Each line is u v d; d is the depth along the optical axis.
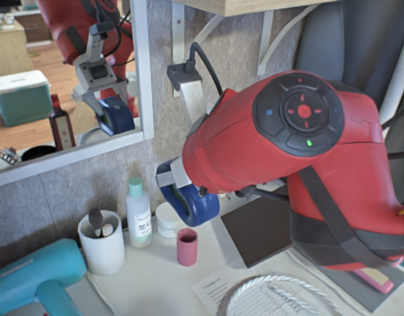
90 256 0.600
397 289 0.611
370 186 0.293
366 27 0.670
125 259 0.655
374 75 0.717
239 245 0.667
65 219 0.656
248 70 0.739
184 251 0.625
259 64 0.743
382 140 0.317
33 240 0.638
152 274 0.634
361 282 0.619
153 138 0.682
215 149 0.307
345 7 0.692
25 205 0.593
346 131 0.274
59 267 0.561
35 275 0.547
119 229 0.598
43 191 0.600
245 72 0.737
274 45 0.702
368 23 0.663
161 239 0.705
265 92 0.258
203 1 0.429
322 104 0.256
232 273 0.636
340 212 0.287
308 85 0.257
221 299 0.592
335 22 0.681
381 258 0.281
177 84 0.423
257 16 0.680
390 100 0.630
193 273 0.636
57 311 0.511
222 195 0.805
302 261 0.661
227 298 0.593
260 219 0.697
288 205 0.699
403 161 0.771
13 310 0.547
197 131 0.363
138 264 0.652
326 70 0.728
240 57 0.708
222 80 0.710
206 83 0.690
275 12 0.702
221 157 0.302
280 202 0.712
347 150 0.300
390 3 0.624
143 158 0.692
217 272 0.638
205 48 0.647
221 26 0.643
